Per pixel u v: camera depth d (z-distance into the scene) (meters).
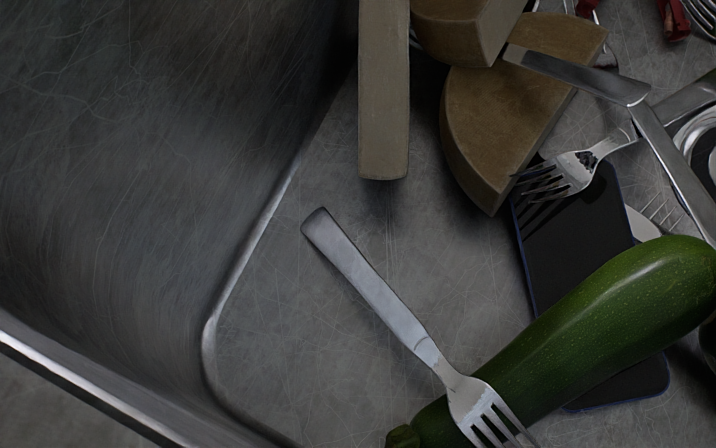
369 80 0.426
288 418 0.427
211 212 0.395
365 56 0.426
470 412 0.382
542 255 0.439
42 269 0.251
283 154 0.462
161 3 0.279
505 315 0.446
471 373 0.435
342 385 0.433
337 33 0.467
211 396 0.425
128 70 0.276
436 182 0.474
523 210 0.448
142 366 0.313
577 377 0.383
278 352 0.439
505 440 0.392
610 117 0.489
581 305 0.387
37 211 0.252
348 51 0.499
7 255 0.228
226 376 0.435
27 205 0.246
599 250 0.435
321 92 0.482
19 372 0.134
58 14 0.230
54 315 0.242
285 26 0.390
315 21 0.426
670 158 0.440
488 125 0.434
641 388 0.412
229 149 0.385
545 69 0.417
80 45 0.245
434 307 0.448
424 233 0.463
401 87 0.425
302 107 0.461
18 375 0.134
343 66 0.498
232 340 0.441
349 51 0.500
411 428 0.396
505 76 0.449
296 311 0.447
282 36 0.392
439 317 0.446
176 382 0.359
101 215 0.296
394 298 0.416
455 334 0.443
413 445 0.387
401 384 0.433
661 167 0.477
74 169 0.268
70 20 0.236
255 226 0.461
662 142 0.447
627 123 0.458
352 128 0.486
